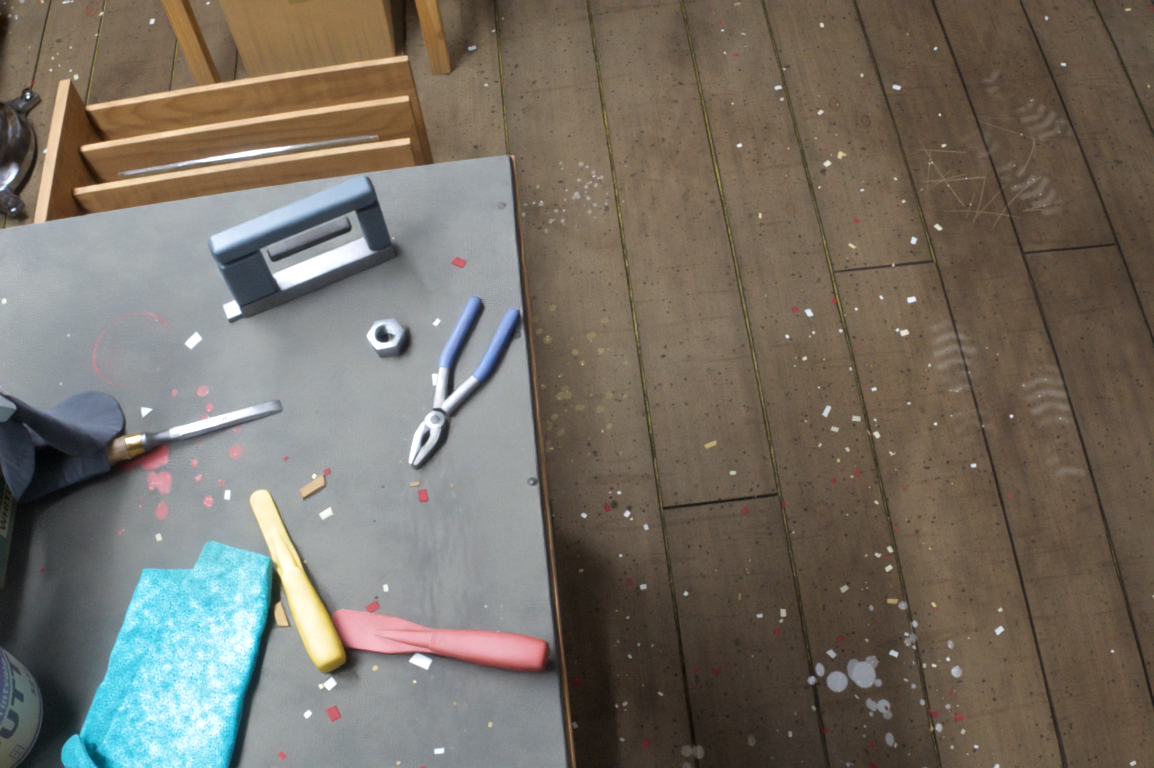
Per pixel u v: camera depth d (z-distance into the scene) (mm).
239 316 1163
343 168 1682
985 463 2016
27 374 1151
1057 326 2130
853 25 2476
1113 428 2034
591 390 2110
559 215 2279
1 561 1049
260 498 1077
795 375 2108
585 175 2319
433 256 1190
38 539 1071
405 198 1223
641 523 1996
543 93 2419
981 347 2117
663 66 2439
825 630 1902
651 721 1849
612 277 2212
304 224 1092
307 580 1026
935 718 1828
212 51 2526
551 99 2410
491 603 1028
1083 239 2213
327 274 1165
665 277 2207
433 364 1135
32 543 1069
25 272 1208
